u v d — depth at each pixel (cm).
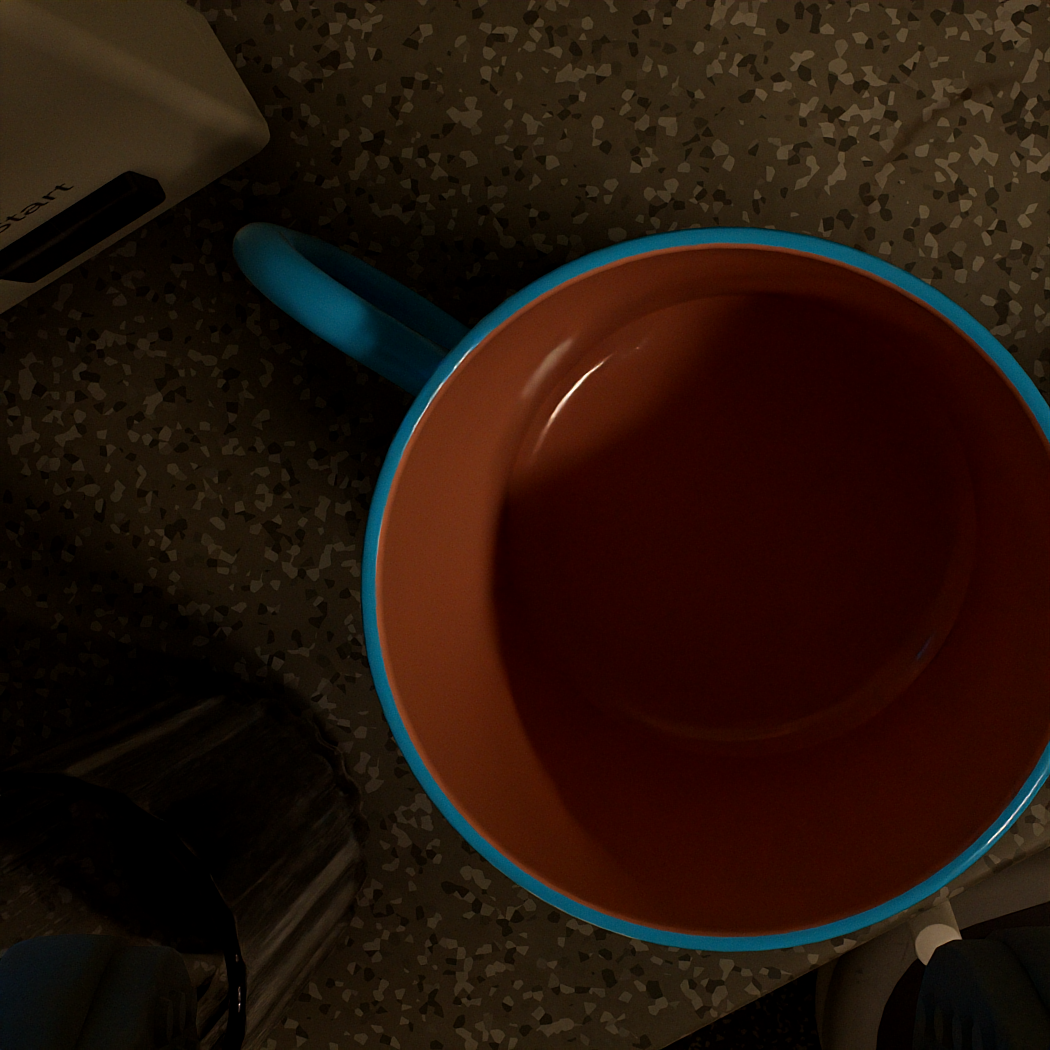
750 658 35.4
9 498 37.6
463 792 25.1
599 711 35.5
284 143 36.3
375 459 36.6
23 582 37.7
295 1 36.1
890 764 30.7
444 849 37.1
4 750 38.0
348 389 36.6
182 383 37.0
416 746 24.6
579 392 35.3
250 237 27.0
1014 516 29.1
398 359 26.0
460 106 35.8
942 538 34.7
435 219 36.1
